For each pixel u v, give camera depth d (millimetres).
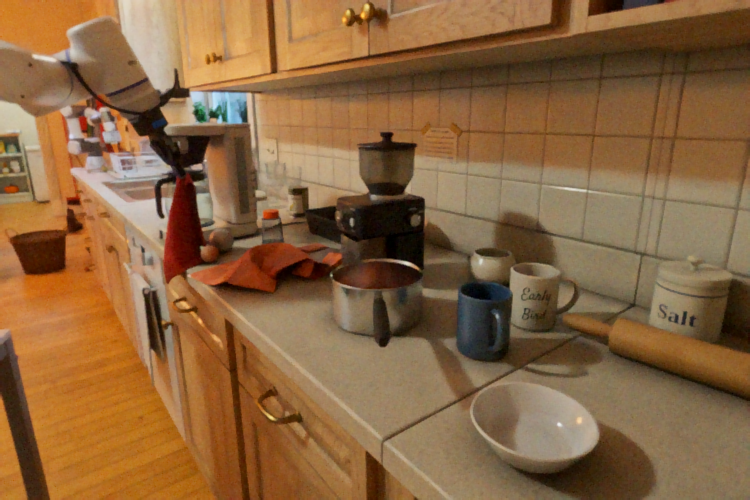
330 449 708
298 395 770
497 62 1003
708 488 453
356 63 966
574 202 964
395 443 518
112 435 1899
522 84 1015
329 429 715
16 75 795
